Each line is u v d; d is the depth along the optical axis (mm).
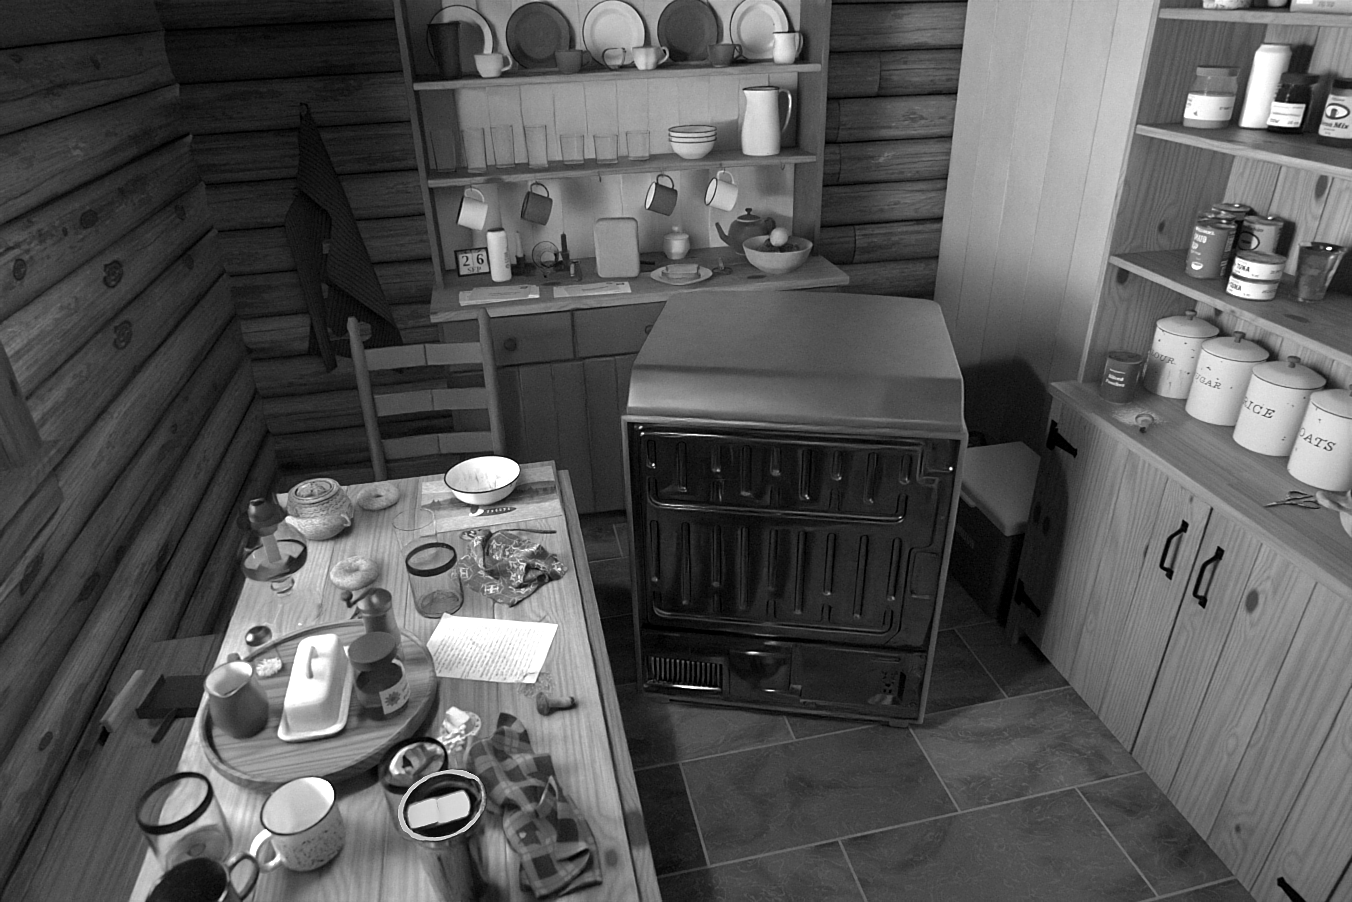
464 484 1868
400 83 2696
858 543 1970
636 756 2174
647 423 1930
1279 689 1574
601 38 2704
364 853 1089
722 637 2179
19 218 1681
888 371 1853
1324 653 1470
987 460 2767
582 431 2853
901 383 1821
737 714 2292
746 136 2827
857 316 2165
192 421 2401
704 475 1952
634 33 2714
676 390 1886
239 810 1150
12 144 1653
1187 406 1978
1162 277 1828
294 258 2654
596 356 2761
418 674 1322
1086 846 1904
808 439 1870
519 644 1437
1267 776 1623
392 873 1063
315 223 2813
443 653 1422
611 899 1026
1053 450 2190
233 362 2828
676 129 2849
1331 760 1478
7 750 1411
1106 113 2338
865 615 2064
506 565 1570
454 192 2840
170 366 2304
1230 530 1648
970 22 2926
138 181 2224
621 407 2842
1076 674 2201
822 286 2778
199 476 2404
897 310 2198
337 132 2730
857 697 2200
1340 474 1642
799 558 2026
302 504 1668
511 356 2679
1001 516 2478
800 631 2120
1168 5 1733
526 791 1106
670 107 2859
